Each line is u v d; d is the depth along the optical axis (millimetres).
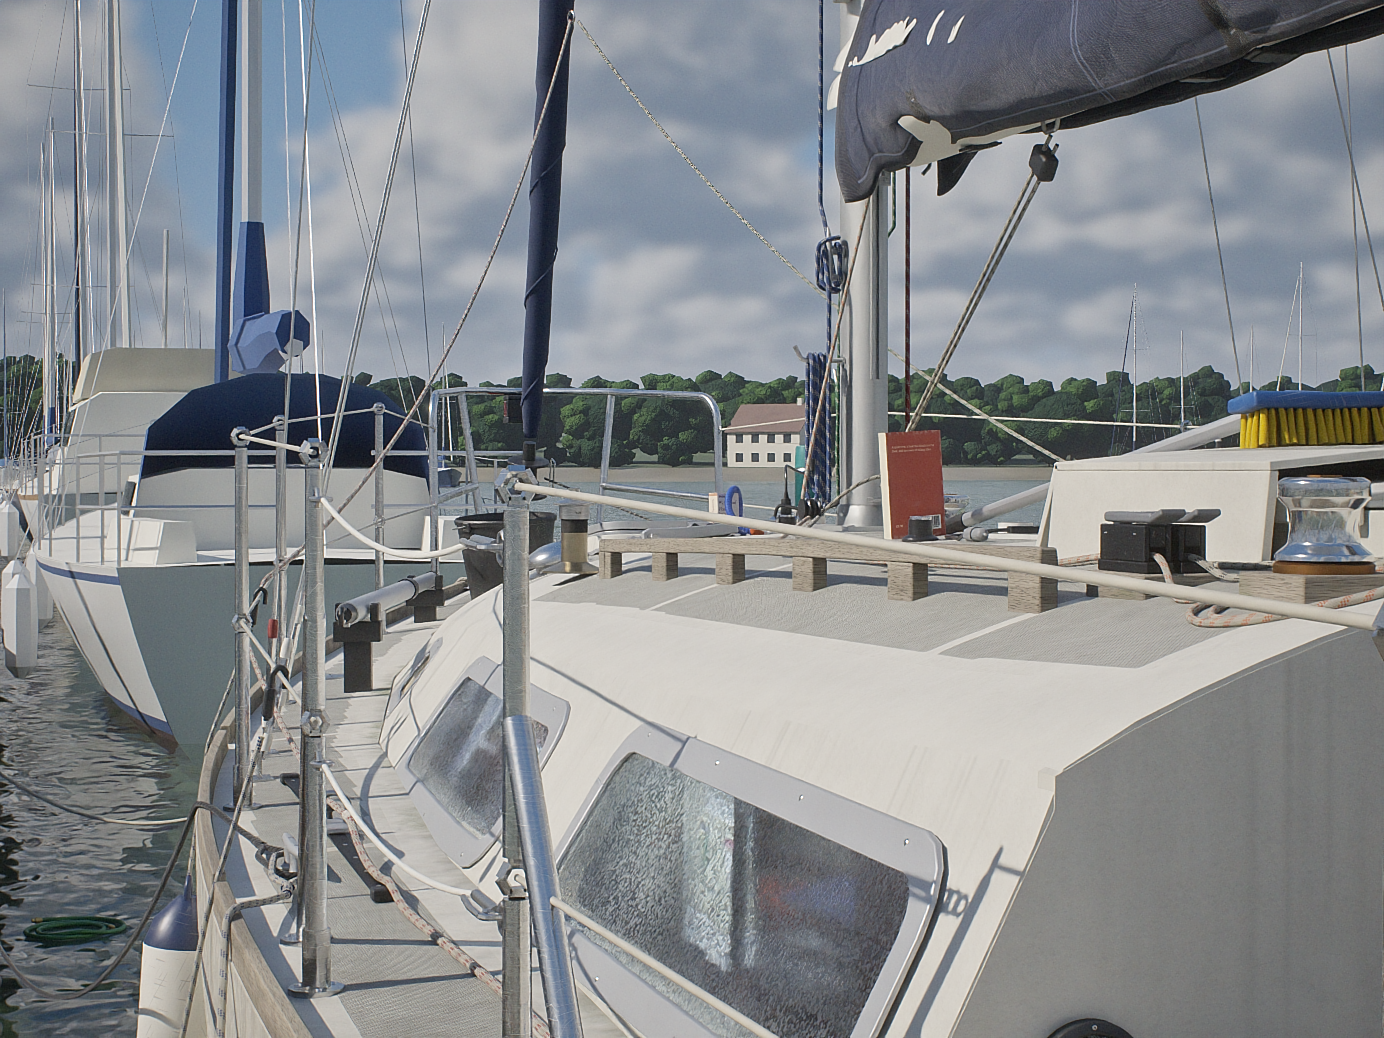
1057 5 3586
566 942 1693
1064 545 2886
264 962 2579
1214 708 1846
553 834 2930
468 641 4253
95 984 4180
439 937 2757
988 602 2617
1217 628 2056
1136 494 2717
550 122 7097
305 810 2576
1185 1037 1845
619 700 3007
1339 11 3015
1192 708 1841
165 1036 4153
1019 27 3682
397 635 6092
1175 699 1842
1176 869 1840
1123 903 1827
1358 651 1883
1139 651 2067
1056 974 1811
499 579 6408
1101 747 1819
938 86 3964
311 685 2567
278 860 3311
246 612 3731
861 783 2165
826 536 1280
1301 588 2024
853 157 4374
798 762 2335
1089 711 1918
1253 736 1857
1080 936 1817
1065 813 1811
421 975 2628
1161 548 2398
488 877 3065
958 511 4961
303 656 2598
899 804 2067
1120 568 2432
